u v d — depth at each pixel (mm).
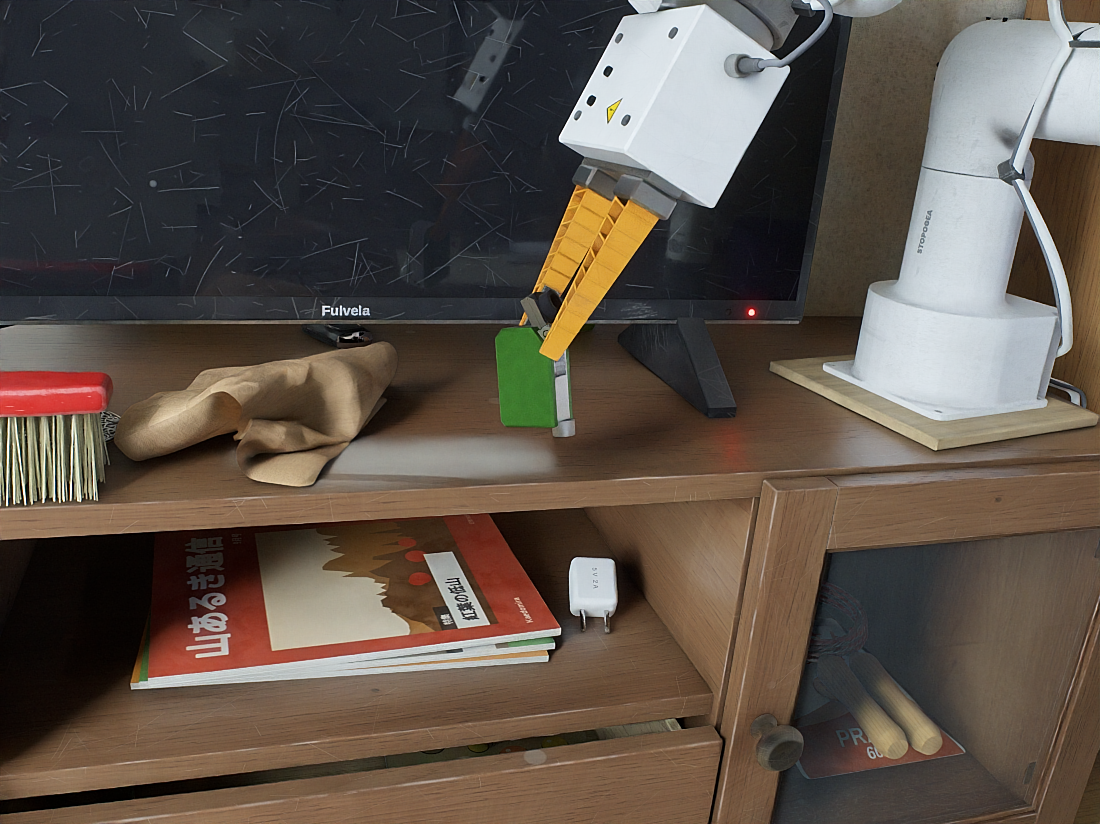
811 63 707
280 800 582
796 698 674
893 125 994
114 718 608
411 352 797
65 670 649
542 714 648
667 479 598
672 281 737
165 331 798
